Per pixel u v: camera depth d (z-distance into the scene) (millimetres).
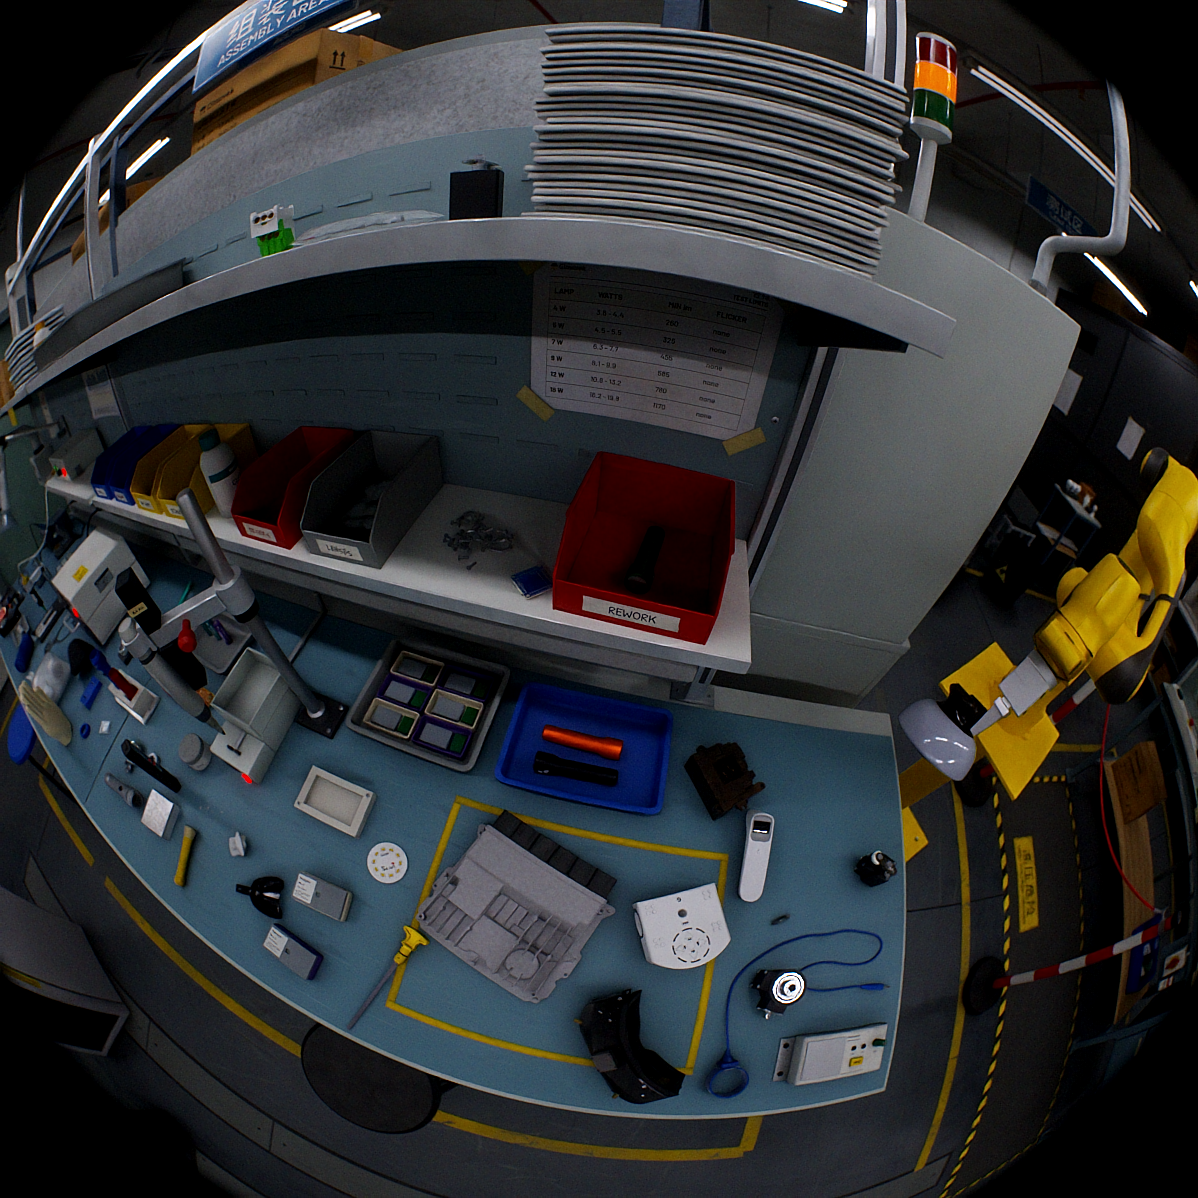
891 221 308
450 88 267
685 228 159
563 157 144
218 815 499
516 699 747
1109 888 795
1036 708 648
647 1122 596
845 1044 325
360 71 230
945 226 2193
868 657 788
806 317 337
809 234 149
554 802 628
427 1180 317
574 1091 316
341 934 431
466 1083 307
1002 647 1973
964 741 420
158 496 458
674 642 419
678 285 350
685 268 155
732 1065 333
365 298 397
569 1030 387
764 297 338
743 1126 555
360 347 443
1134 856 727
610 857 575
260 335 436
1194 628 1173
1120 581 279
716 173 138
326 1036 436
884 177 116
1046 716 737
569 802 630
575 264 352
